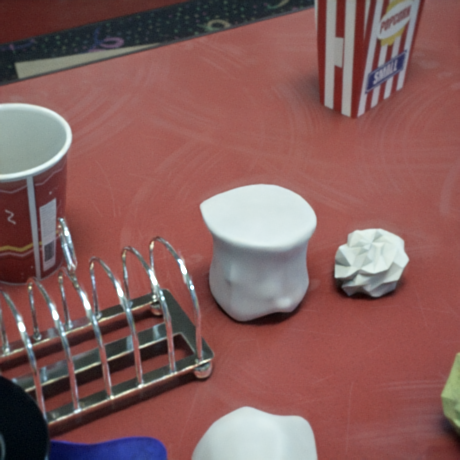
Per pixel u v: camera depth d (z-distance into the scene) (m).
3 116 0.759
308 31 1.070
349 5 0.874
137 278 0.773
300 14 1.099
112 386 0.668
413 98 0.969
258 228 0.700
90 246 0.802
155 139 0.917
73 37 2.581
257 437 0.567
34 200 0.714
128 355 0.712
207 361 0.686
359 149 0.905
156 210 0.838
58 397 0.683
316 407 0.676
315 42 1.052
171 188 0.861
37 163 0.777
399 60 0.952
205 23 2.640
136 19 2.655
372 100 0.951
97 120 0.941
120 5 1.416
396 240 0.756
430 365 0.705
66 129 0.732
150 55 1.032
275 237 0.693
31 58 2.500
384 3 0.879
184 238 0.810
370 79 0.927
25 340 0.615
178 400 0.681
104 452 0.496
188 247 0.801
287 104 0.962
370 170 0.880
